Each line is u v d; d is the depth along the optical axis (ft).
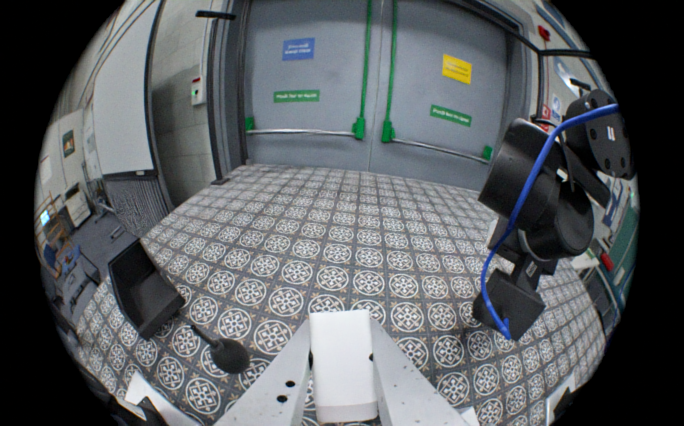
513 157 0.254
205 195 1.811
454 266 1.130
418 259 1.194
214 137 1.806
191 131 3.203
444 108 2.860
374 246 1.296
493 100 2.459
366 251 1.249
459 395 0.414
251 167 2.641
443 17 1.714
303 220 1.519
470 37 1.811
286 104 3.268
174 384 0.342
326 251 1.228
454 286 0.979
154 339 0.481
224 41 2.067
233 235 1.284
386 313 0.849
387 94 2.942
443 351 0.634
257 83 3.035
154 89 2.508
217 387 0.425
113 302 0.493
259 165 2.725
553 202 0.198
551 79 1.193
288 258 1.147
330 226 1.471
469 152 3.218
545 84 1.374
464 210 1.873
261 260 1.108
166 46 1.830
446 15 1.658
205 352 0.549
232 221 1.434
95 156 2.707
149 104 1.884
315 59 2.708
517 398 0.242
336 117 3.325
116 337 0.330
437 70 2.471
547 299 0.706
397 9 1.850
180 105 2.839
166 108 2.857
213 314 0.733
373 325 0.285
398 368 0.166
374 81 2.839
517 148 0.247
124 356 0.280
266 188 2.008
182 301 0.650
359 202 1.841
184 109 2.900
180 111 2.923
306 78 2.942
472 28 1.650
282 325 0.760
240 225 1.397
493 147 3.009
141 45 0.976
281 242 1.271
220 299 0.819
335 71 2.818
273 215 1.553
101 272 2.617
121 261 0.593
